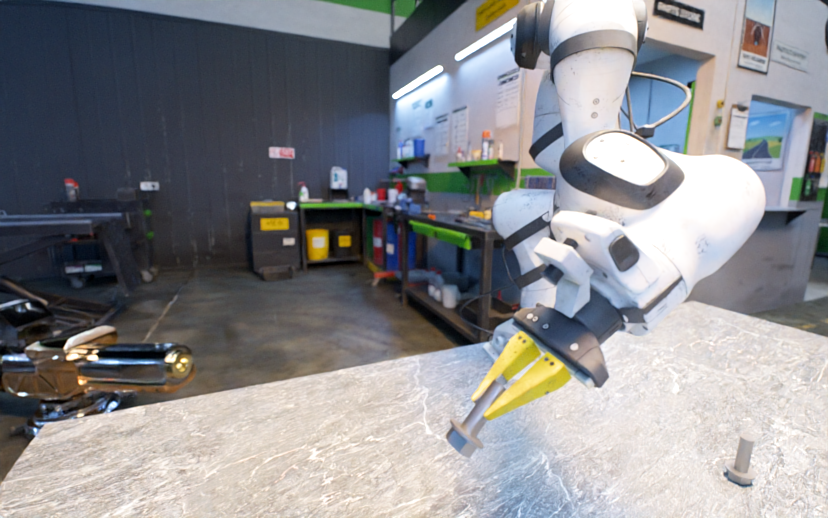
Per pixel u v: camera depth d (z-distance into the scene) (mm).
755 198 318
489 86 3084
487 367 824
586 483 502
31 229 2453
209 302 3488
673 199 327
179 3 4214
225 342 2626
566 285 323
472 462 539
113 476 500
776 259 3388
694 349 923
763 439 590
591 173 350
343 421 629
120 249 2907
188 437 581
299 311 3287
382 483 499
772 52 2827
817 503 459
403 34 4721
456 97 3599
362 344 2636
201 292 3797
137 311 3214
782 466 530
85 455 537
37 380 1623
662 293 301
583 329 311
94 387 1585
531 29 598
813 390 734
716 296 3097
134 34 4105
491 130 3101
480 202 3254
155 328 2850
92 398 1741
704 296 3027
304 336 2755
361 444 574
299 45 4776
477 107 3272
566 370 304
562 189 385
